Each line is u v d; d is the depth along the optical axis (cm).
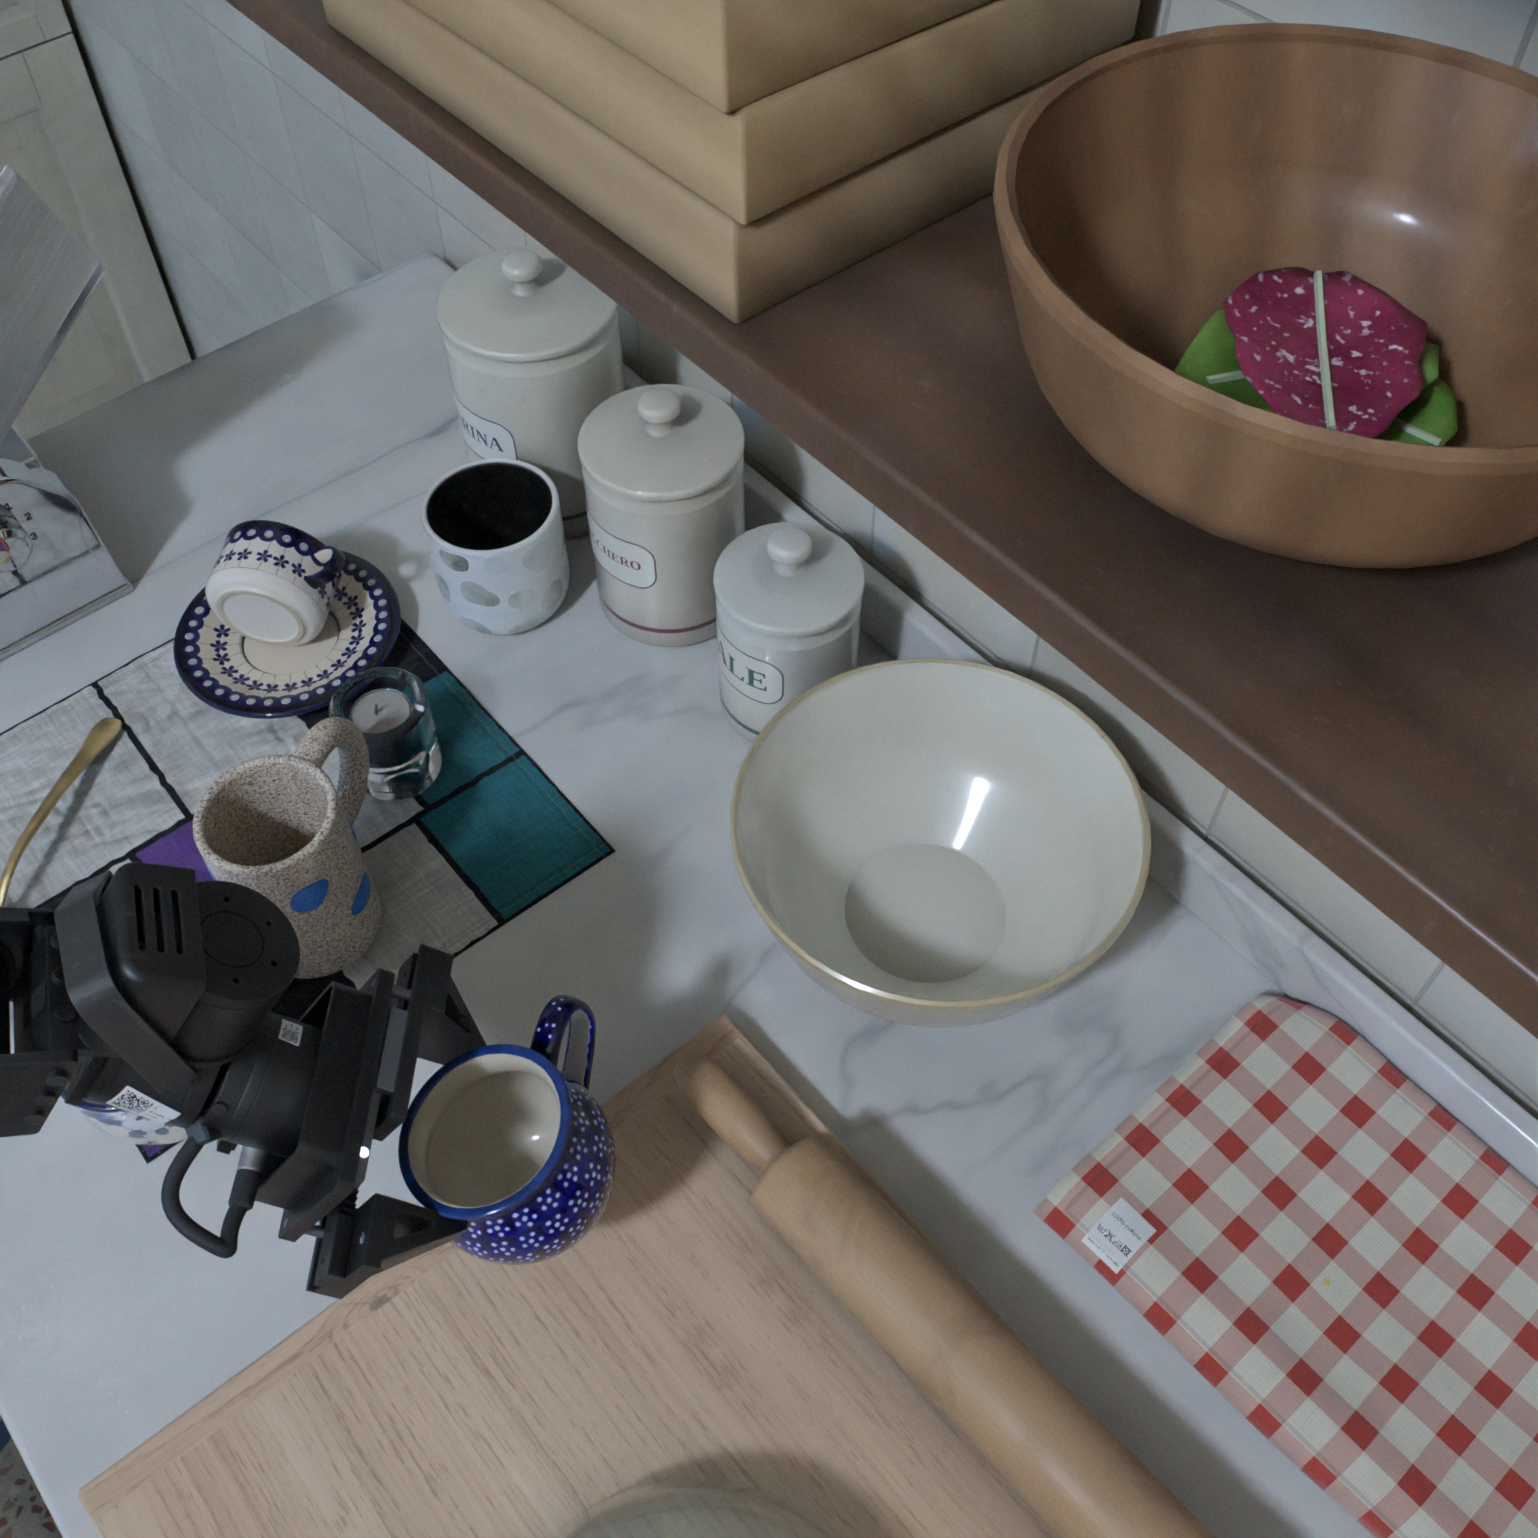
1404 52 49.5
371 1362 72.6
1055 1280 76.9
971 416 52.2
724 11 45.8
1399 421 47.4
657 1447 70.3
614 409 95.0
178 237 200.9
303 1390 71.8
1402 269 52.2
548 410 98.9
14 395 95.2
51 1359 74.5
